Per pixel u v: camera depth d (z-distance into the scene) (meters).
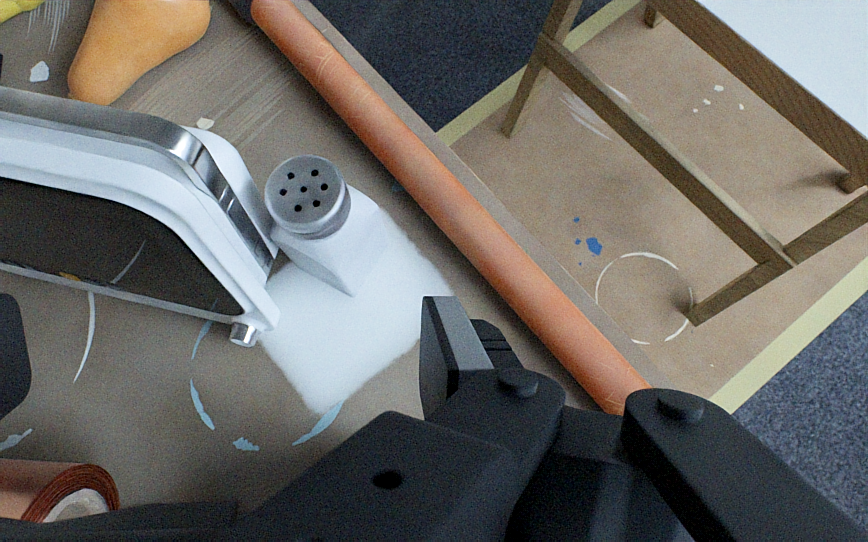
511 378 0.069
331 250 0.289
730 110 1.252
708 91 1.269
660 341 1.122
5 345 0.101
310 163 0.271
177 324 0.355
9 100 0.232
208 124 0.392
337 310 0.349
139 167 0.204
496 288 0.329
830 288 1.131
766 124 1.238
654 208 1.200
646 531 0.065
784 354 1.101
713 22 0.446
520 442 0.058
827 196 1.184
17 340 0.105
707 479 0.053
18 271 0.359
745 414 1.076
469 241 0.328
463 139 1.273
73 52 0.418
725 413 0.066
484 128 1.277
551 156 1.248
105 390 0.346
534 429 0.061
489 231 0.326
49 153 0.207
